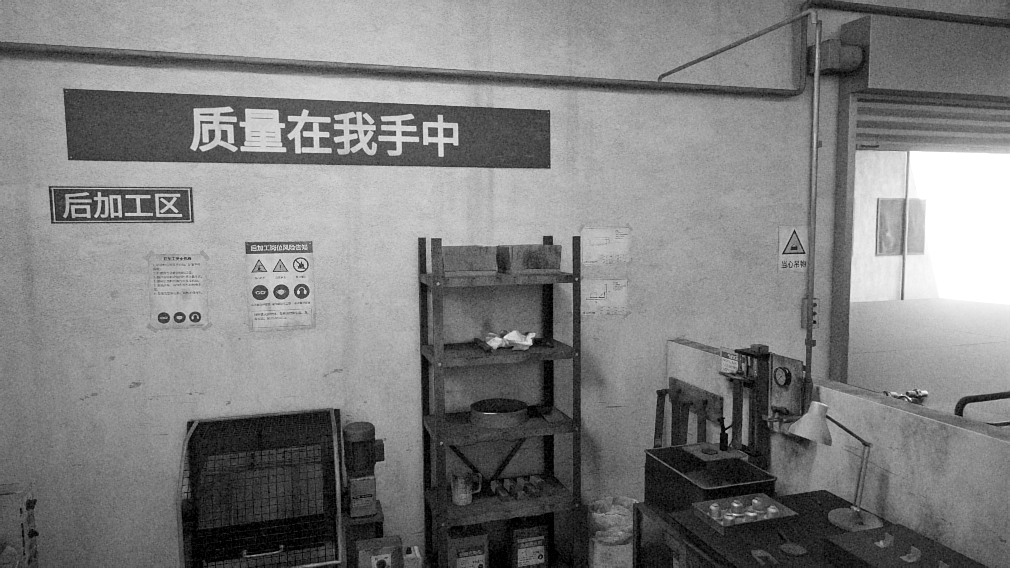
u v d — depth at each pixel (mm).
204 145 2967
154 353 2981
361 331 3242
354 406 3262
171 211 2950
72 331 2879
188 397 3038
